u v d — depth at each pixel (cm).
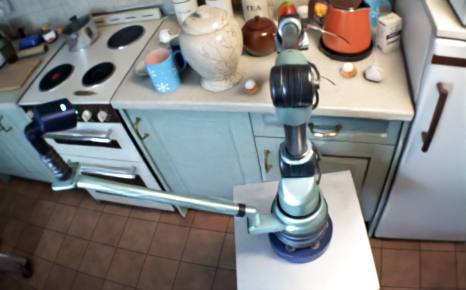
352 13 98.6
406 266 149.5
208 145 131.8
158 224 187.3
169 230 183.9
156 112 122.2
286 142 63.9
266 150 126.1
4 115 148.7
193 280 163.7
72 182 62.4
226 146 130.2
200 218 185.9
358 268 84.5
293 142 61.7
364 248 87.7
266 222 79.7
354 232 91.1
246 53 121.4
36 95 132.4
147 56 110.2
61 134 135.1
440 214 129.7
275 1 137.7
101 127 132.1
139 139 136.7
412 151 104.1
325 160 124.3
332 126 109.3
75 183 62.5
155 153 144.3
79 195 209.3
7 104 133.7
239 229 97.7
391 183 130.3
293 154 65.7
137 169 152.8
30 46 162.0
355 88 101.7
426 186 116.9
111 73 129.2
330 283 83.4
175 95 112.7
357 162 121.2
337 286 82.5
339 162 123.3
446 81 79.8
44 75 140.4
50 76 138.4
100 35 154.6
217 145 130.6
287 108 51.2
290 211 75.2
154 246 178.9
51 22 167.7
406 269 148.6
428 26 77.2
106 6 154.5
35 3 157.6
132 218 192.3
